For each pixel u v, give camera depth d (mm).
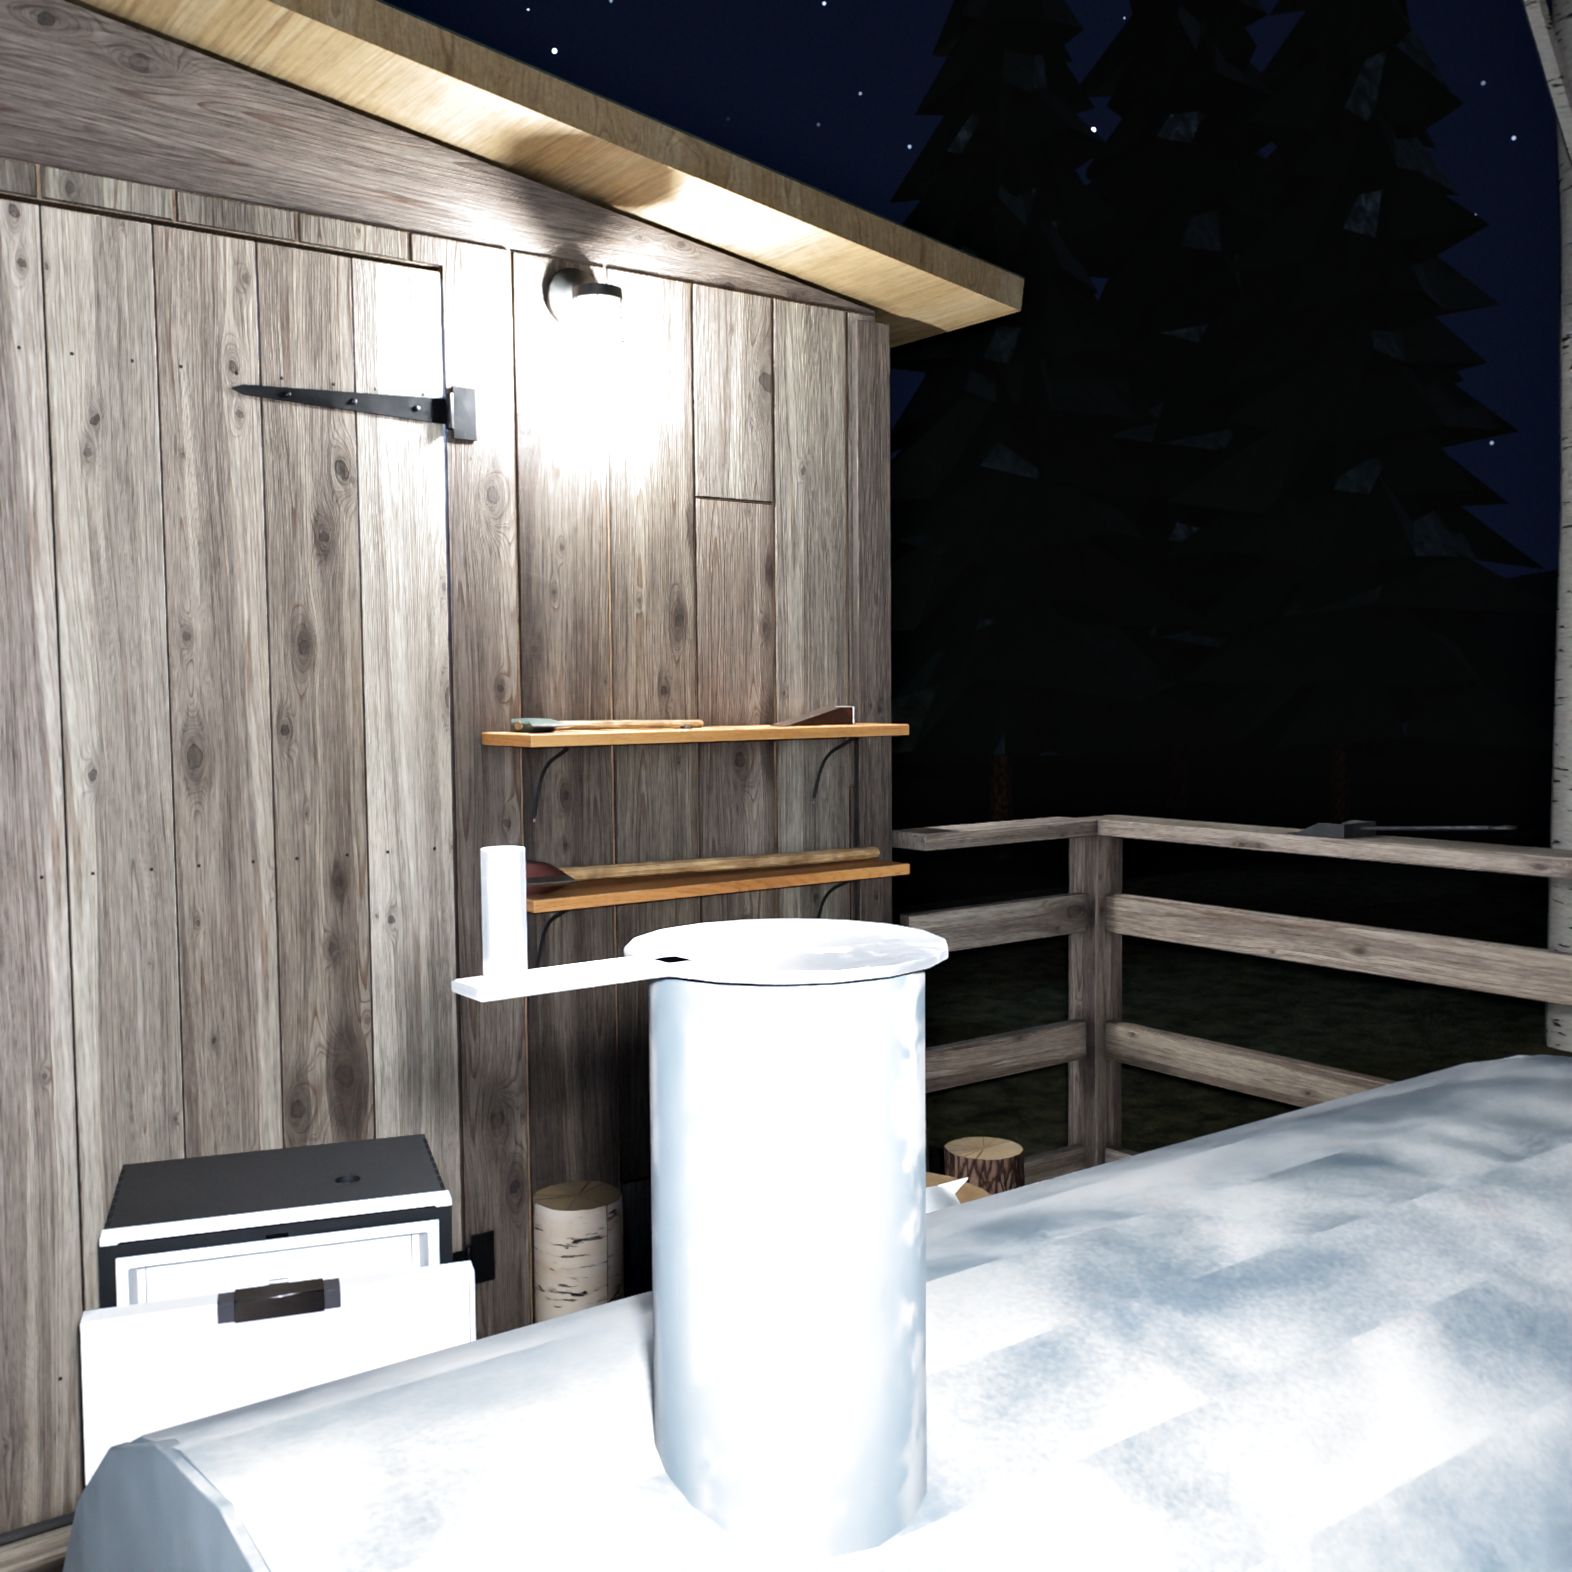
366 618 2585
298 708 2523
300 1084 2554
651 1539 368
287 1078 2541
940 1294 493
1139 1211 568
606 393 2846
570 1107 2864
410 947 2659
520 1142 2804
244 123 2438
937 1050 3320
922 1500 395
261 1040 2512
